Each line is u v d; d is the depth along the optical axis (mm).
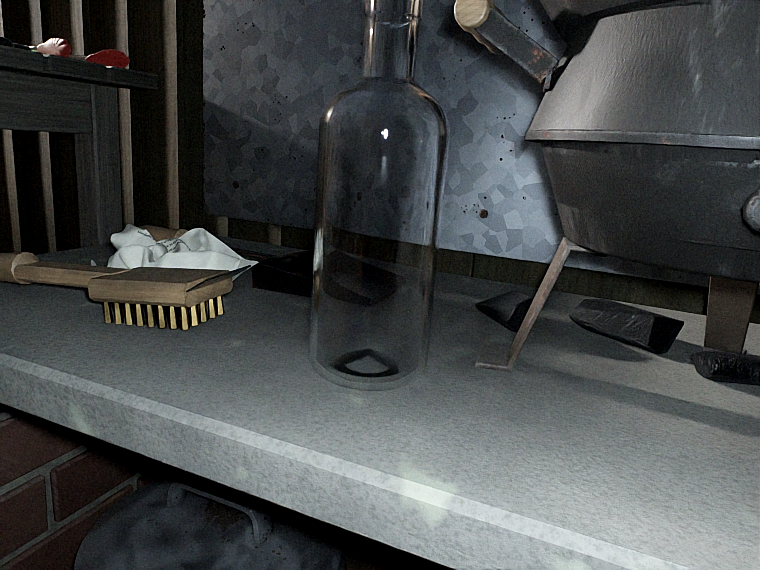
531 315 391
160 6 842
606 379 404
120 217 868
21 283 487
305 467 280
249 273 631
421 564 694
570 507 252
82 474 613
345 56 713
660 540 234
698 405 371
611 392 381
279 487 291
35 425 550
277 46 748
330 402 336
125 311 432
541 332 501
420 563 696
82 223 847
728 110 248
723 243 273
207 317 439
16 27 978
